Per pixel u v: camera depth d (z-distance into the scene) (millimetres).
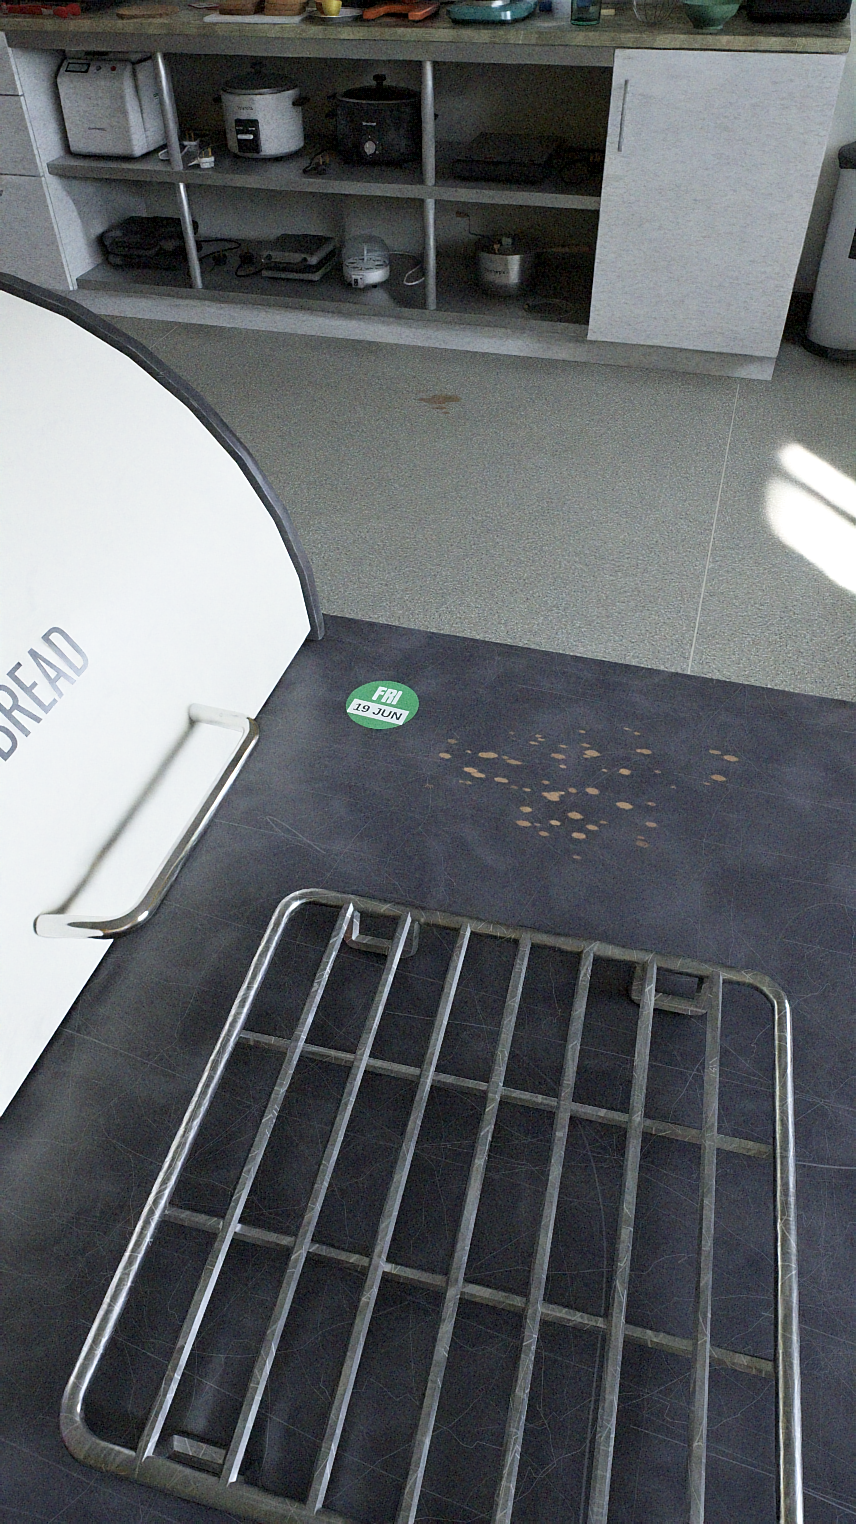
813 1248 312
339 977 388
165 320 3606
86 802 371
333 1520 249
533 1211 322
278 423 2977
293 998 381
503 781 463
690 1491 252
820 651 2128
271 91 3128
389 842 438
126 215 3790
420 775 468
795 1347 275
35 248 3492
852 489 2624
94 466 412
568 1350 293
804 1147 335
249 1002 359
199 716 424
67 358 435
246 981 365
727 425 2908
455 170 3018
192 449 457
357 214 3682
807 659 2109
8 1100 342
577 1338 295
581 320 3181
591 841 436
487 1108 327
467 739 485
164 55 3324
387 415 3002
